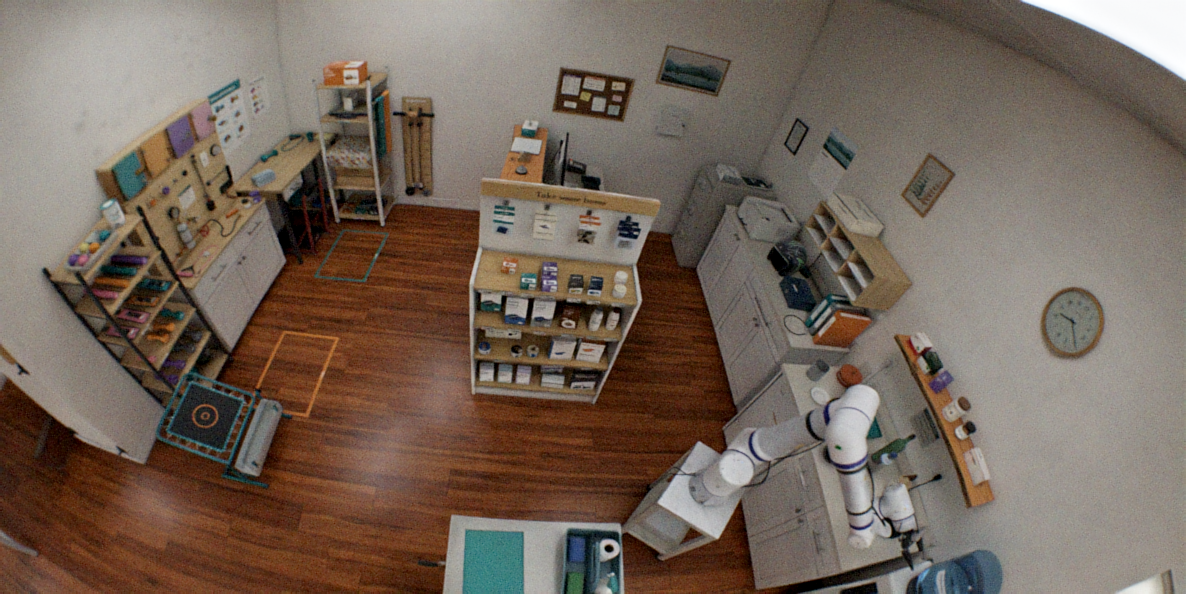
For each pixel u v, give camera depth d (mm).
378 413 2624
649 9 2786
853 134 2542
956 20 1367
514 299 2149
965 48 1479
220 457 2131
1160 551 410
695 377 3285
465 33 2917
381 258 3620
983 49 1363
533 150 3231
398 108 3406
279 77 2958
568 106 3470
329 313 3103
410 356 2980
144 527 1640
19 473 1377
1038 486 1079
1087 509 810
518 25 2890
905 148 2068
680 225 4196
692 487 1797
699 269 4007
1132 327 777
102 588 1238
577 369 2724
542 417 2833
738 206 3642
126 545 1508
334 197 3638
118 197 1524
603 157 3889
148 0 1233
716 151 3813
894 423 2032
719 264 3588
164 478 1903
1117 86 570
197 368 2387
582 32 2951
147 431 1976
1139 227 735
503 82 3283
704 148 3793
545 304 2182
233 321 2598
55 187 1114
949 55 1604
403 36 2885
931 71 1766
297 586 1753
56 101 943
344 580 1854
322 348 2874
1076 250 1048
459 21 2831
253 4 2194
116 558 1419
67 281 1189
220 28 1975
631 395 3075
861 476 1221
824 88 2834
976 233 1600
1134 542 542
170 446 2058
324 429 2459
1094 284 963
